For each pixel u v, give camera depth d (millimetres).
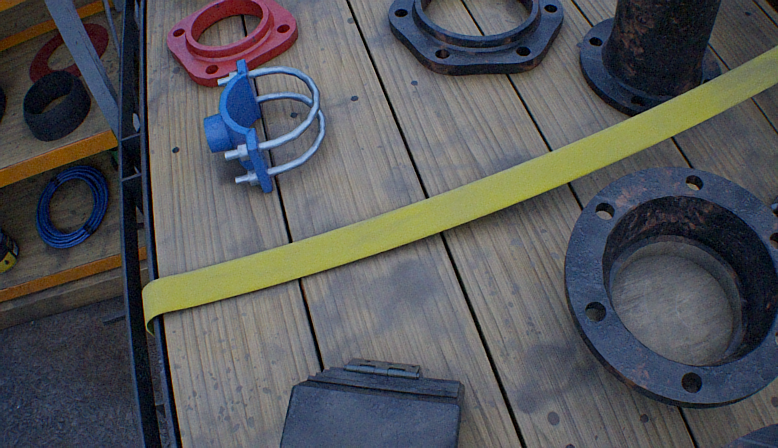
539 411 680
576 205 823
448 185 855
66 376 1526
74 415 1465
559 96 931
